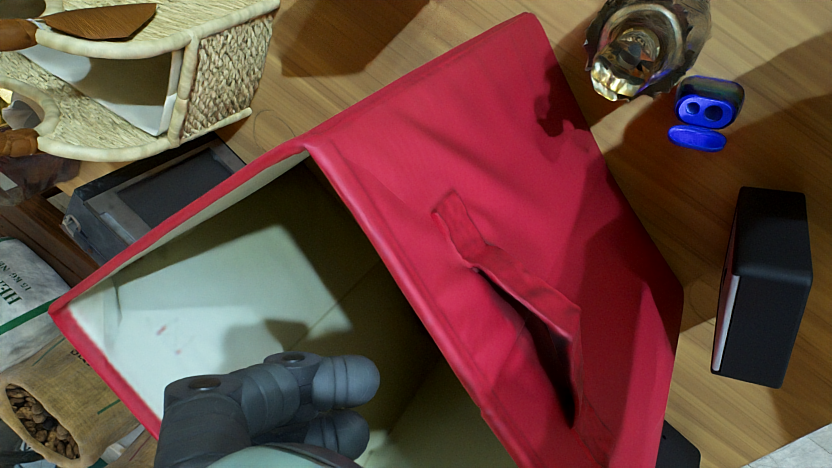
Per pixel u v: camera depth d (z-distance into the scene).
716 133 0.386
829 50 0.376
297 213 0.558
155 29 0.447
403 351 0.595
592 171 0.435
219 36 0.481
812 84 0.389
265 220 0.529
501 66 0.367
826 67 0.381
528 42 0.409
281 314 0.507
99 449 1.854
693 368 0.531
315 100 0.569
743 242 0.363
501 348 0.269
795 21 0.376
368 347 0.563
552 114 0.406
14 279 1.952
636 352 0.378
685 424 0.565
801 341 0.476
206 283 0.469
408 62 0.506
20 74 0.523
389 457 0.520
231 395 0.156
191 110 0.509
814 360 0.479
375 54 0.517
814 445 1.435
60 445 1.967
